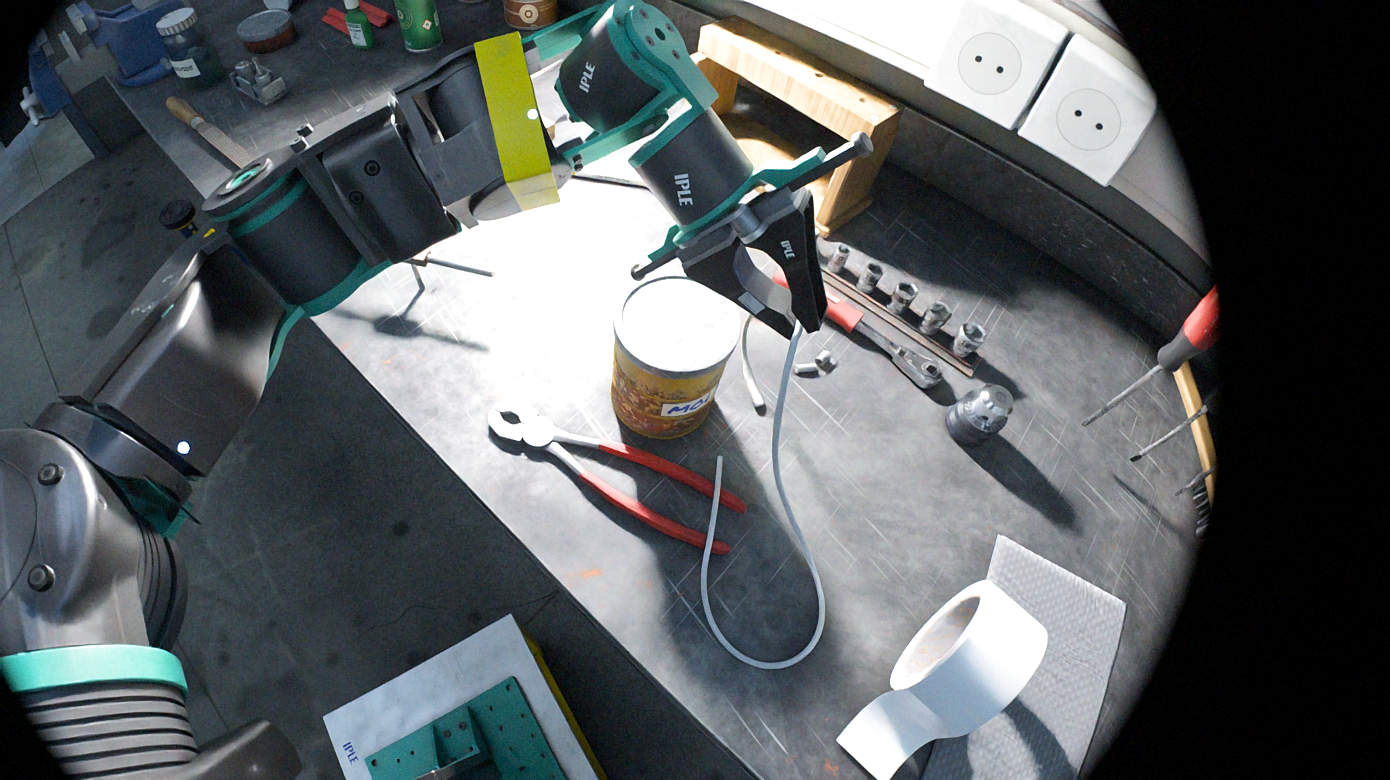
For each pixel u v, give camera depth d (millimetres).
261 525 1400
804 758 385
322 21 963
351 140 280
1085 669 397
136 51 856
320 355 1668
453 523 1397
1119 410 522
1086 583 434
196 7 1049
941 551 459
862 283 587
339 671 1222
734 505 473
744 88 808
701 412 497
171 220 1564
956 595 440
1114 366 550
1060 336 571
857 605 440
